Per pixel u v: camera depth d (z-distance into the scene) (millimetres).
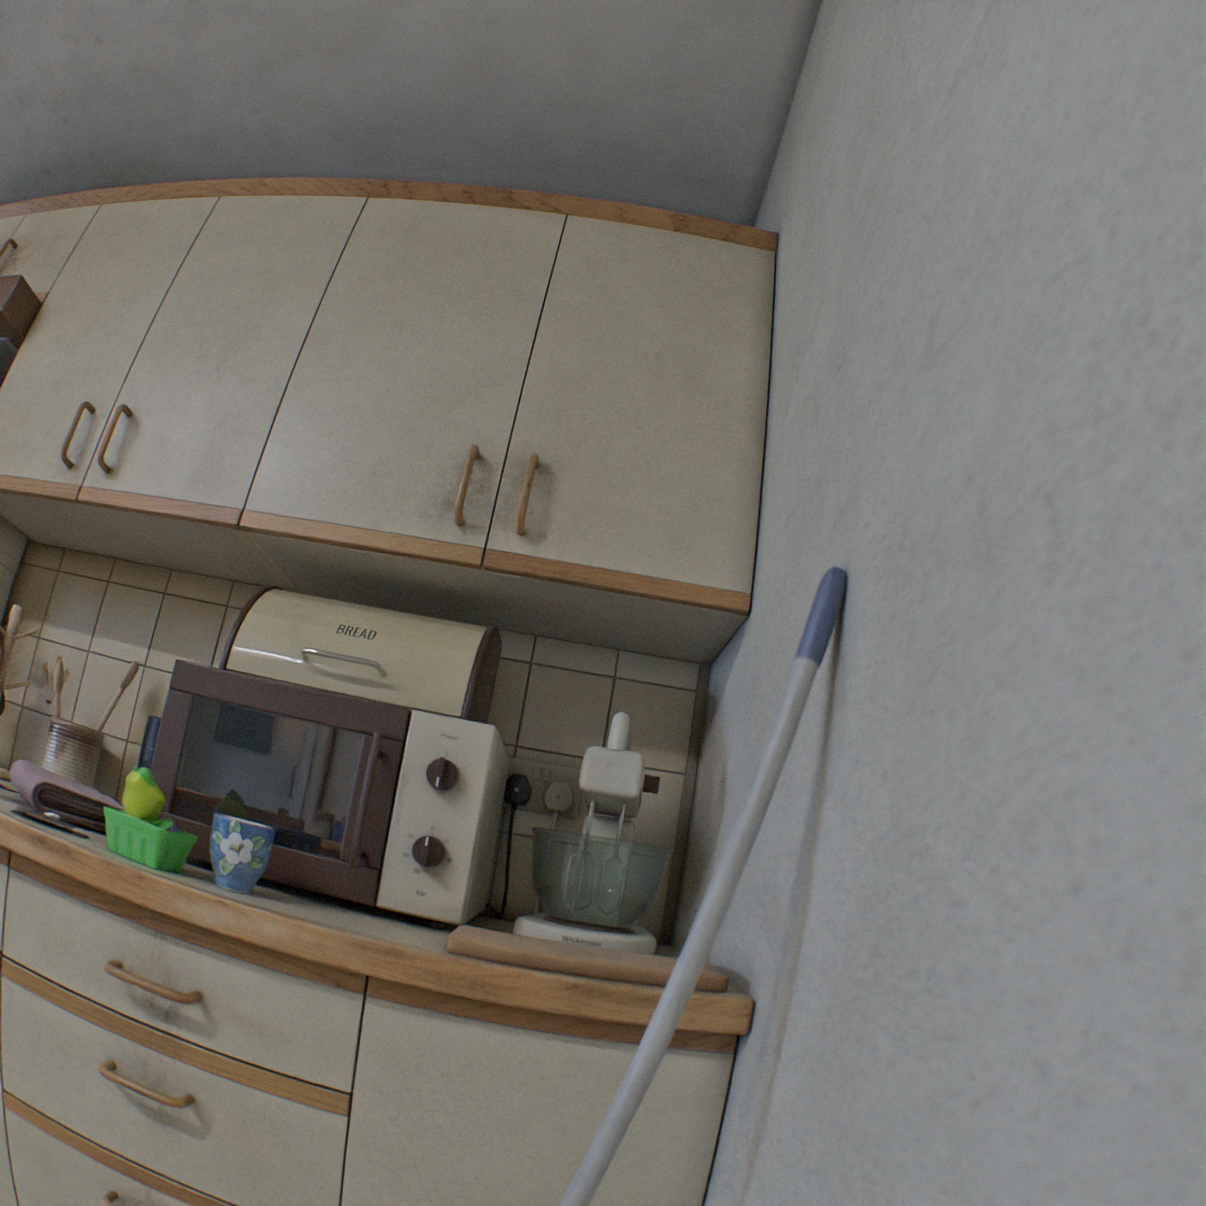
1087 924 281
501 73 1453
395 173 1781
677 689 1479
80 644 1427
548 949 833
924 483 580
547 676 1472
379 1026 761
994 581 444
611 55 1377
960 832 428
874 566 675
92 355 1280
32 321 1303
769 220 1561
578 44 1358
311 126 1623
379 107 1565
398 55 1410
